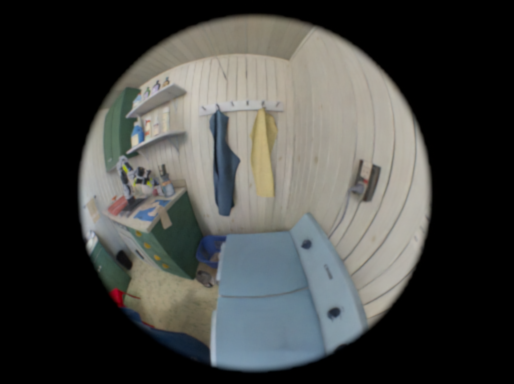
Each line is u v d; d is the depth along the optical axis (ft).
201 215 3.714
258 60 1.498
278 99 2.190
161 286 2.058
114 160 1.386
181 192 2.823
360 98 0.460
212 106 2.136
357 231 0.855
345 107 0.768
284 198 3.559
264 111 2.195
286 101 2.228
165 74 1.150
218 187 2.785
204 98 2.030
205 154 2.785
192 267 2.800
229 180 2.888
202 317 1.559
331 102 0.980
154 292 1.641
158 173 2.858
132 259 2.355
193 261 2.978
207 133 2.525
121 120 0.920
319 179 1.756
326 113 1.192
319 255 1.059
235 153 2.845
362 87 0.327
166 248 1.848
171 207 2.337
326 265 0.891
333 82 0.713
